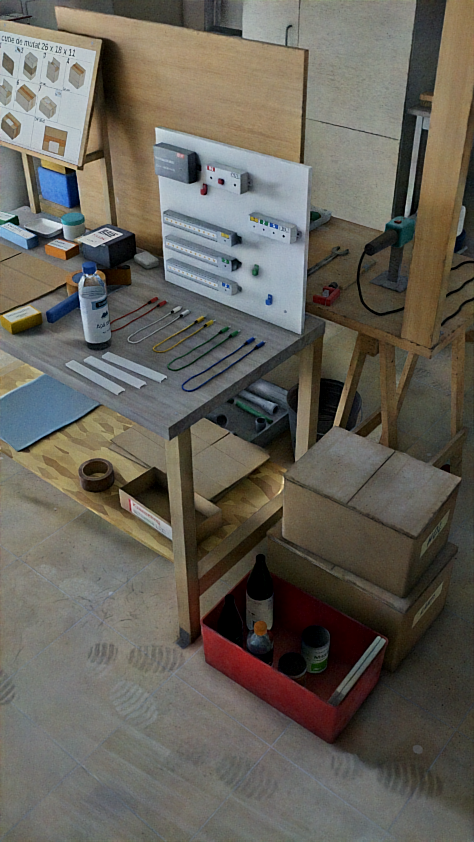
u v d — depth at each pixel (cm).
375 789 189.0
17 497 270.9
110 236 234.8
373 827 181.9
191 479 189.1
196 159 198.8
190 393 183.7
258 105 193.7
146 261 232.9
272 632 225.2
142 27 205.5
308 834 180.7
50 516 263.5
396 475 205.0
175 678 213.6
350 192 379.7
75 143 223.4
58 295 221.7
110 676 214.2
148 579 241.5
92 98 217.4
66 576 242.6
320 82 362.0
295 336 203.8
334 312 209.6
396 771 192.6
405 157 360.0
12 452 253.8
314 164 385.3
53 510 265.8
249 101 194.9
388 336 201.6
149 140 223.2
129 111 222.9
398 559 195.1
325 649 209.3
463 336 244.6
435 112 165.7
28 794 188.3
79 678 213.7
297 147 192.2
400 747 197.6
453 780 190.7
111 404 183.9
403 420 305.0
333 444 215.3
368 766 193.6
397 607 199.7
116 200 244.5
